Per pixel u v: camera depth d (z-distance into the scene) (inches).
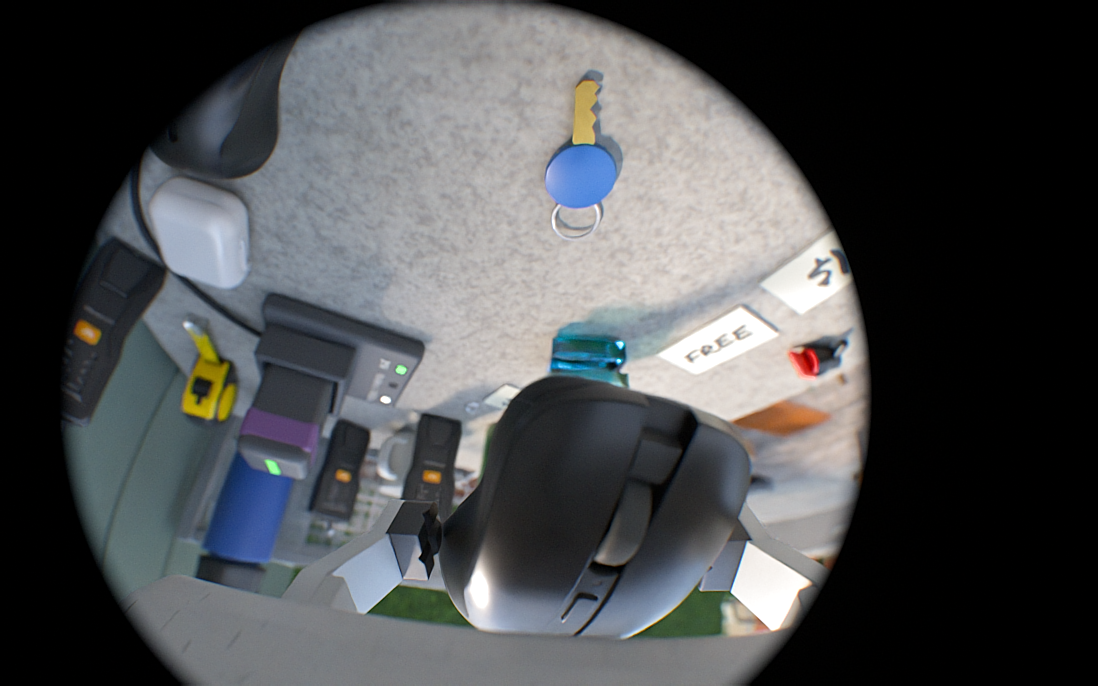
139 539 15.17
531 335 10.05
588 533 2.68
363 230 7.50
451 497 14.91
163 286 9.13
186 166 4.91
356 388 13.23
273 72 4.35
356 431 18.82
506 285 8.44
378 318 10.31
